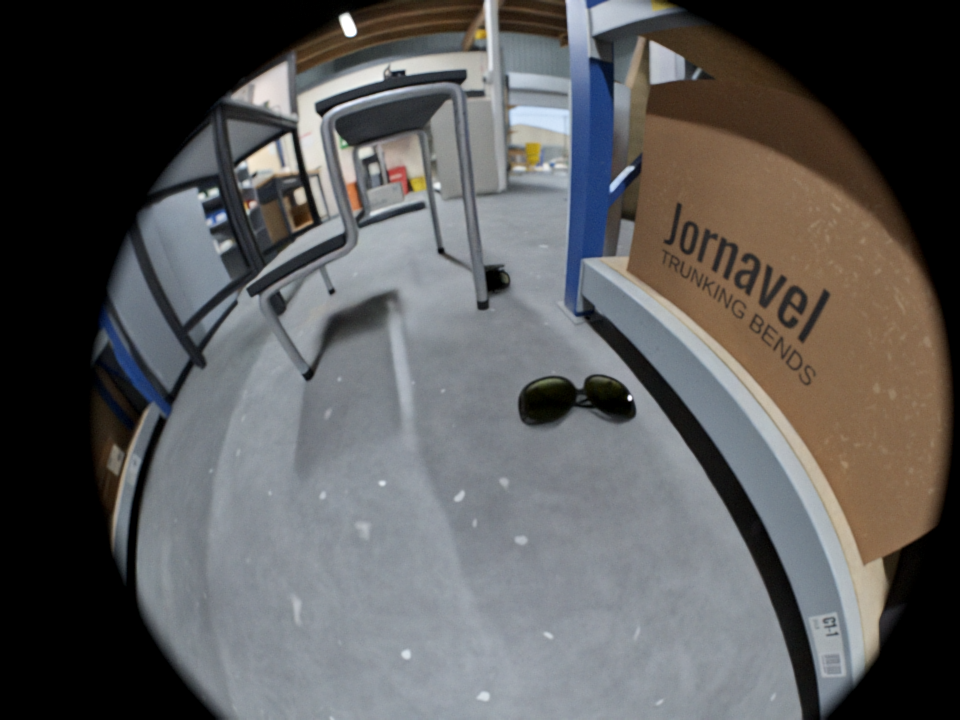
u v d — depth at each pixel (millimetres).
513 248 711
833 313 96
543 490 277
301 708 83
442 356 412
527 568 228
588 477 284
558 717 127
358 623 181
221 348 594
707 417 236
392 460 302
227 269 1014
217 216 571
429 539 246
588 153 230
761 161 84
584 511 261
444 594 211
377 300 562
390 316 505
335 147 164
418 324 475
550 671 162
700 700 108
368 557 229
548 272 590
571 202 320
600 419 330
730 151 104
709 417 233
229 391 414
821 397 129
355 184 2371
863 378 80
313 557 220
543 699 142
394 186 1346
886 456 58
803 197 71
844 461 107
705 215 178
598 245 353
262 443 317
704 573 203
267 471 285
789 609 140
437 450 310
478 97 1020
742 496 248
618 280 321
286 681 103
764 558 194
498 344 423
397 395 366
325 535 239
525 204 1240
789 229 102
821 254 84
